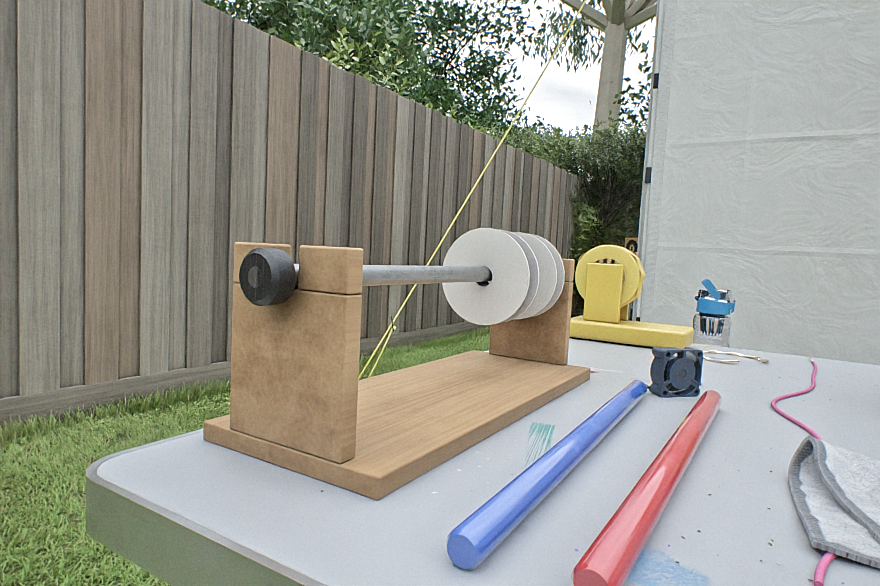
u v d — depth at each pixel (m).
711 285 1.179
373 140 3.425
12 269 1.870
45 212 1.928
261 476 0.215
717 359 0.539
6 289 1.860
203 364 2.515
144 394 2.288
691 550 0.175
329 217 3.132
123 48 2.118
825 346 1.593
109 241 2.120
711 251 1.740
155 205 2.262
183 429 2.017
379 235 3.532
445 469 0.231
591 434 0.256
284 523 0.179
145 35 2.172
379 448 0.226
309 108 2.935
